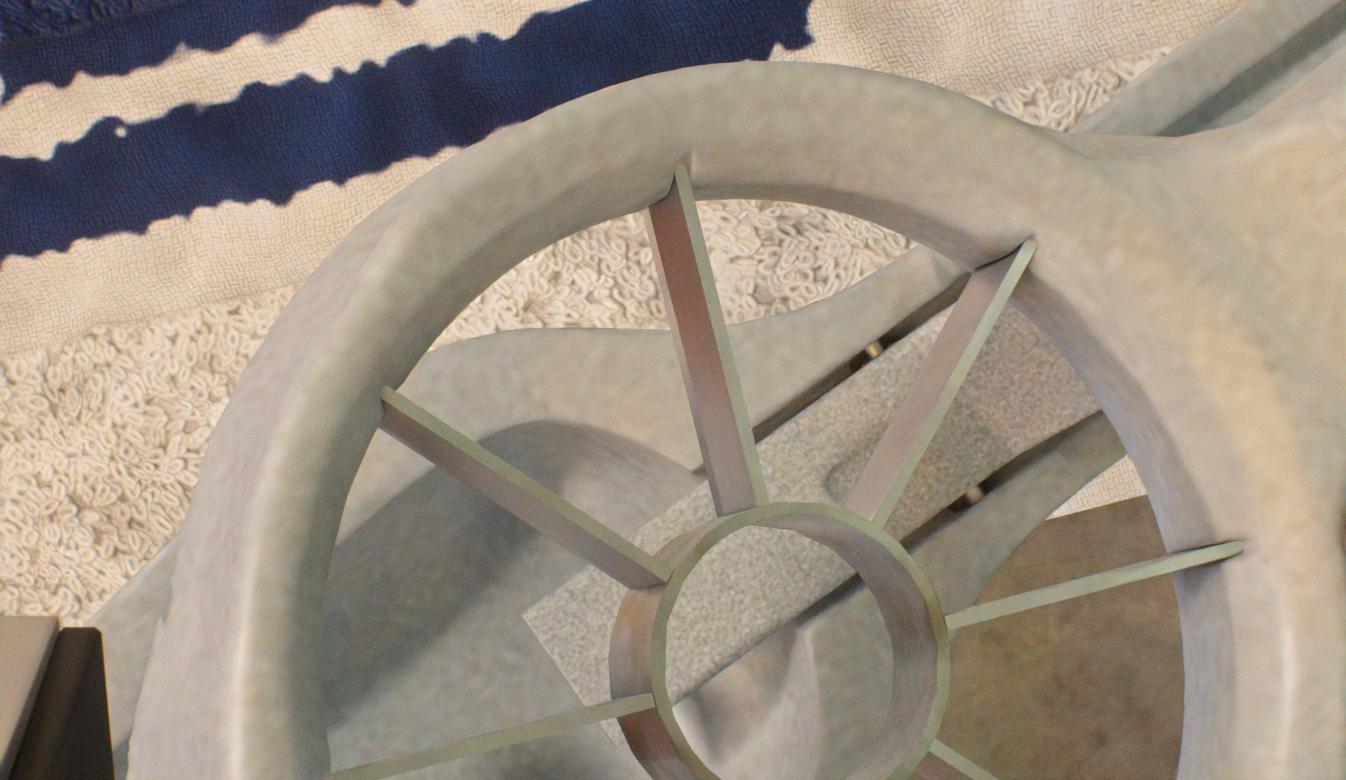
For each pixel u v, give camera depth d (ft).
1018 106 1.317
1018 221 0.491
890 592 0.492
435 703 0.635
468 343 0.597
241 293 1.367
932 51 1.314
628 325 1.357
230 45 1.338
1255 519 0.496
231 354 1.375
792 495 0.607
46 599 1.413
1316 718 0.491
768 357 0.604
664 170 0.476
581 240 1.348
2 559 1.410
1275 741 0.492
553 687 0.639
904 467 0.484
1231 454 0.496
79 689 0.509
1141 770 1.407
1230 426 0.495
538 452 0.621
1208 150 0.493
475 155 0.462
